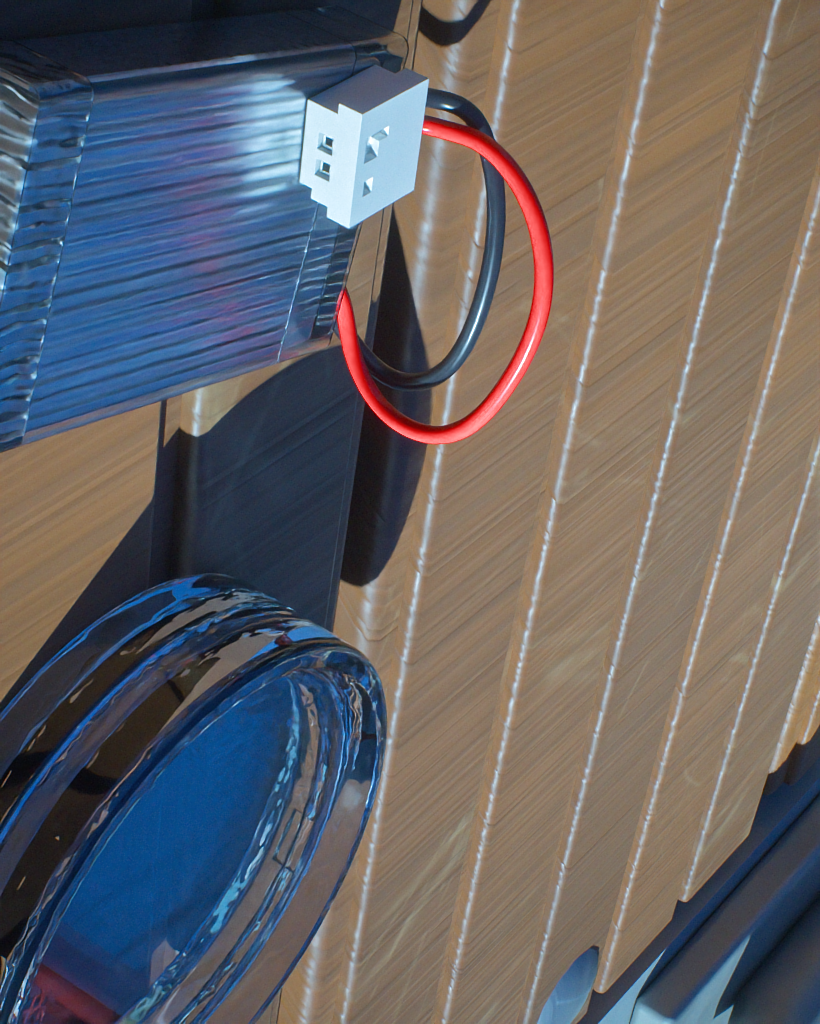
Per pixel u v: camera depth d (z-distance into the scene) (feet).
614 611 0.926
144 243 0.465
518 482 0.759
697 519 0.939
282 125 0.488
